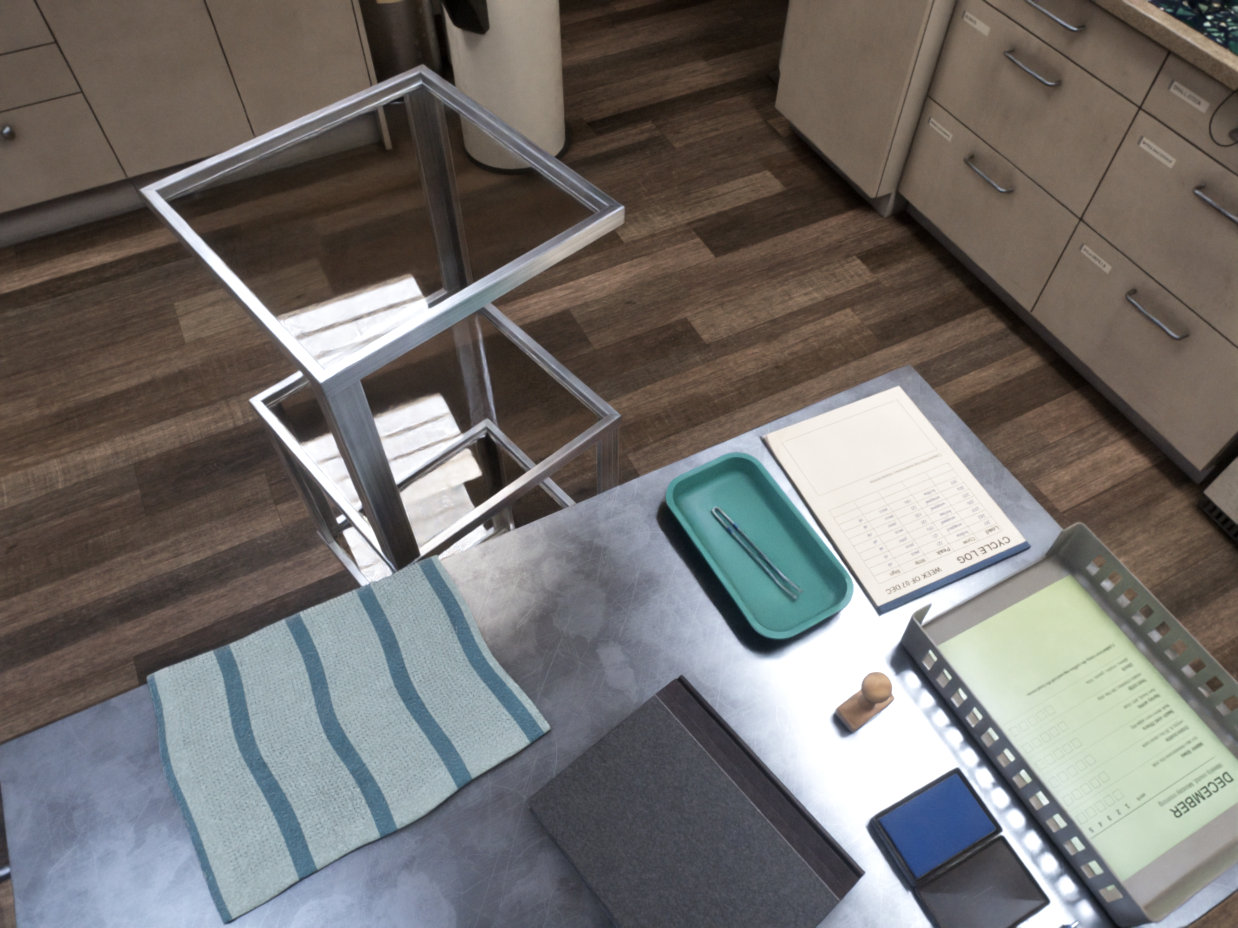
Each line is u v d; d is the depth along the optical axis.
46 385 2.373
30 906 0.831
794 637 1.002
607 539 1.074
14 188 2.522
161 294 2.580
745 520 1.088
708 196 2.872
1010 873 0.857
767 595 1.028
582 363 2.442
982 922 0.831
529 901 0.840
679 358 2.457
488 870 0.856
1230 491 2.064
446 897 0.841
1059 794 0.898
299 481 1.462
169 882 0.845
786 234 2.768
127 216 2.781
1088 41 1.970
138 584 2.029
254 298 0.916
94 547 2.084
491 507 1.224
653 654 0.988
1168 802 0.895
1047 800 0.895
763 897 0.813
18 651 1.930
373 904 0.837
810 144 3.026
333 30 2.615
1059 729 0.938
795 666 0.982
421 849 0.866
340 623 1.000
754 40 3.435
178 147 2.656
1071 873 0.860
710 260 2.693
